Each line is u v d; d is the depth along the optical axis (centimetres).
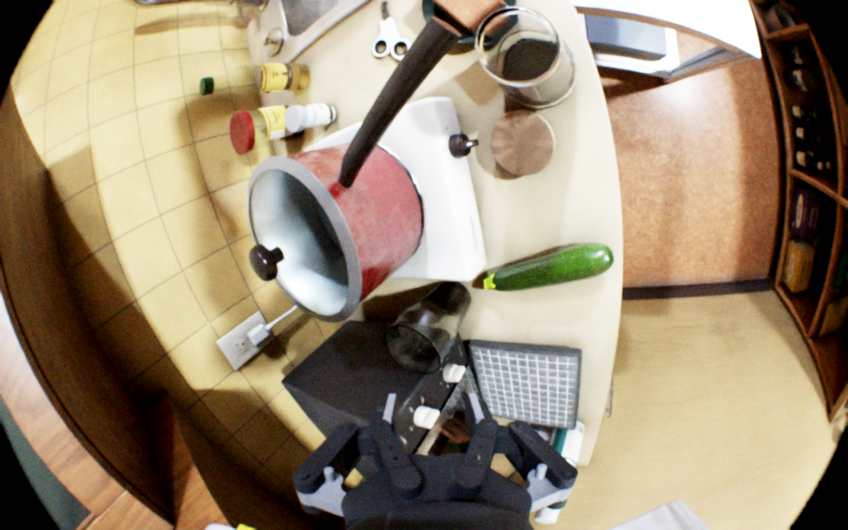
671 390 58.4
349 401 37.1
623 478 43.8
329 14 33.0
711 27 16.5
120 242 27.3
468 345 51.7
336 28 34.2
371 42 33.3
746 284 70.7
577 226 32.6
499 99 30.1
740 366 46.6
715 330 65.5
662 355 71.6
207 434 36.5
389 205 29.2
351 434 13.7
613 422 60.4
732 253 74.3
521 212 35.7
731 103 50.1
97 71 15.5
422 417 34.2
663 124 74.6
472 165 36.0
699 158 70.8
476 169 36.0
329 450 12.0
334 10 32.3
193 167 38.8
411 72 14.9
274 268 25.7
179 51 30.4
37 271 7.5
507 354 44.9
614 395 68.5
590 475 49.4
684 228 86.3
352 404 36.3
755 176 54.8
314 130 46.2
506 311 44.0
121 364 25.2
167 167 34.3
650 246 98.7
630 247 104.2
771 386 31.0
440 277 39.3
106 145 22.5
